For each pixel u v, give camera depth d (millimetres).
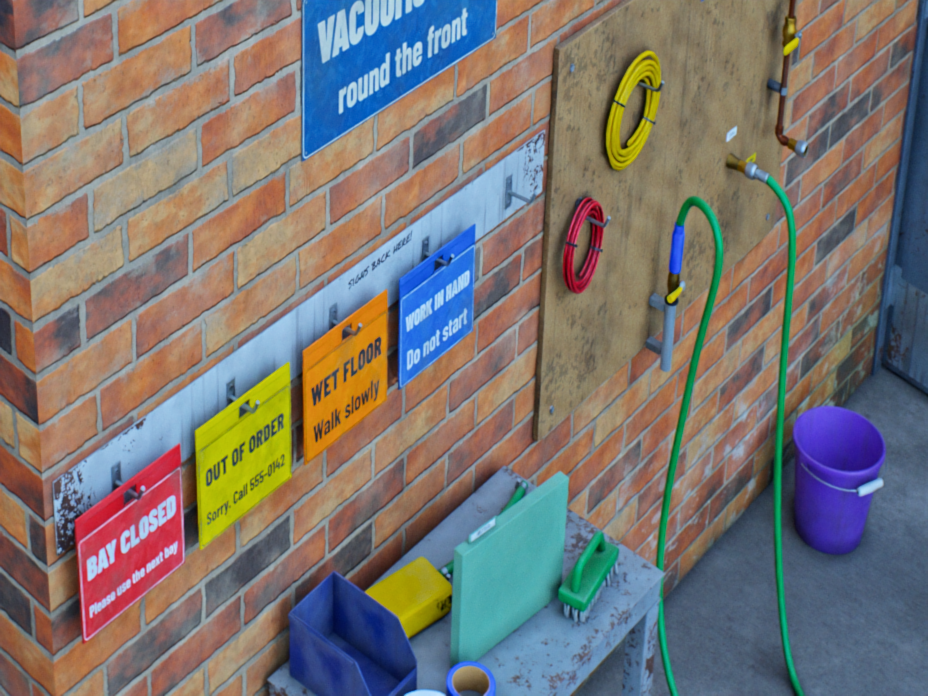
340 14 3351
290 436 3494
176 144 3104
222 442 3339
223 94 3164
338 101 3412
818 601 5138
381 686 3665
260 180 3300
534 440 4331
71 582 3182
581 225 4121
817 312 5475
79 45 2872
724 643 5008
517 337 4147
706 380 4990
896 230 5772
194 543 3422
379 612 3659
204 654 3535
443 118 3698
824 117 5151
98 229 3010
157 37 3002
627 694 4037
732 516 5370
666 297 4527
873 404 5835
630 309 4499
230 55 3152
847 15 5095
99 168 2976
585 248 4248
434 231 3770
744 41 4606
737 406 5195
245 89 3205
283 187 3357
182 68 3067
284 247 3404
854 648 4997
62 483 3093
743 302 5047
